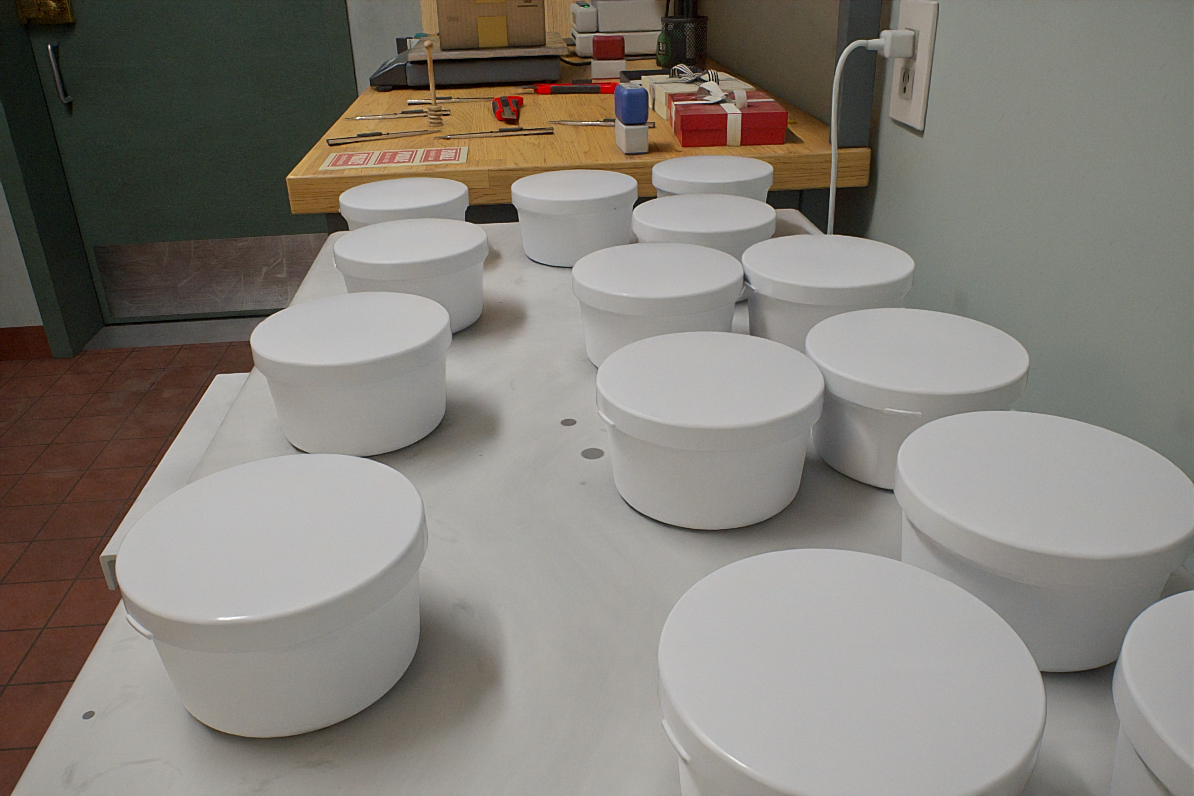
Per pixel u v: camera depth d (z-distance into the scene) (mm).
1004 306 825
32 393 2697
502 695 384
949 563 384
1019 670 291
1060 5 710
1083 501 373
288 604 332
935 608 317
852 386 490
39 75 2804
